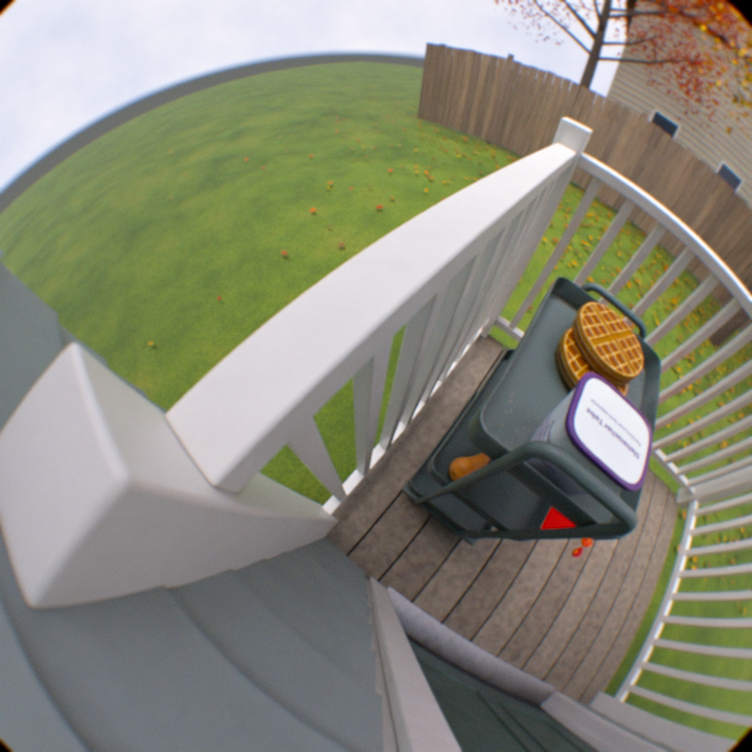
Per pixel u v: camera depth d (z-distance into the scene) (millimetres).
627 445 269
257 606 201
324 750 76
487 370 1283
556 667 651
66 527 57
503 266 702
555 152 489
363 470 840
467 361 1302
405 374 513
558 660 667
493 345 1352
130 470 75
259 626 175
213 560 174
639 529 905
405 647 358
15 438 67
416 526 966
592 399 297
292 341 190
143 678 58
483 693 519
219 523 147
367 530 957
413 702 182
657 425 890
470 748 209
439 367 838
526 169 382
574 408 290
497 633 759
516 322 1194
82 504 62
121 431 89
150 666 67
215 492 143
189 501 108
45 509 57
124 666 56
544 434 351
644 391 458
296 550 498
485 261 491
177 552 121
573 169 587
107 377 110
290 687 127
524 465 346
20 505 55
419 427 1147
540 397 452
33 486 60
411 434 1132
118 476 69
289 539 380
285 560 392
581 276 828
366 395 374
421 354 464
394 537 946
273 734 73
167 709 51
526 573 868
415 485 931
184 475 121
